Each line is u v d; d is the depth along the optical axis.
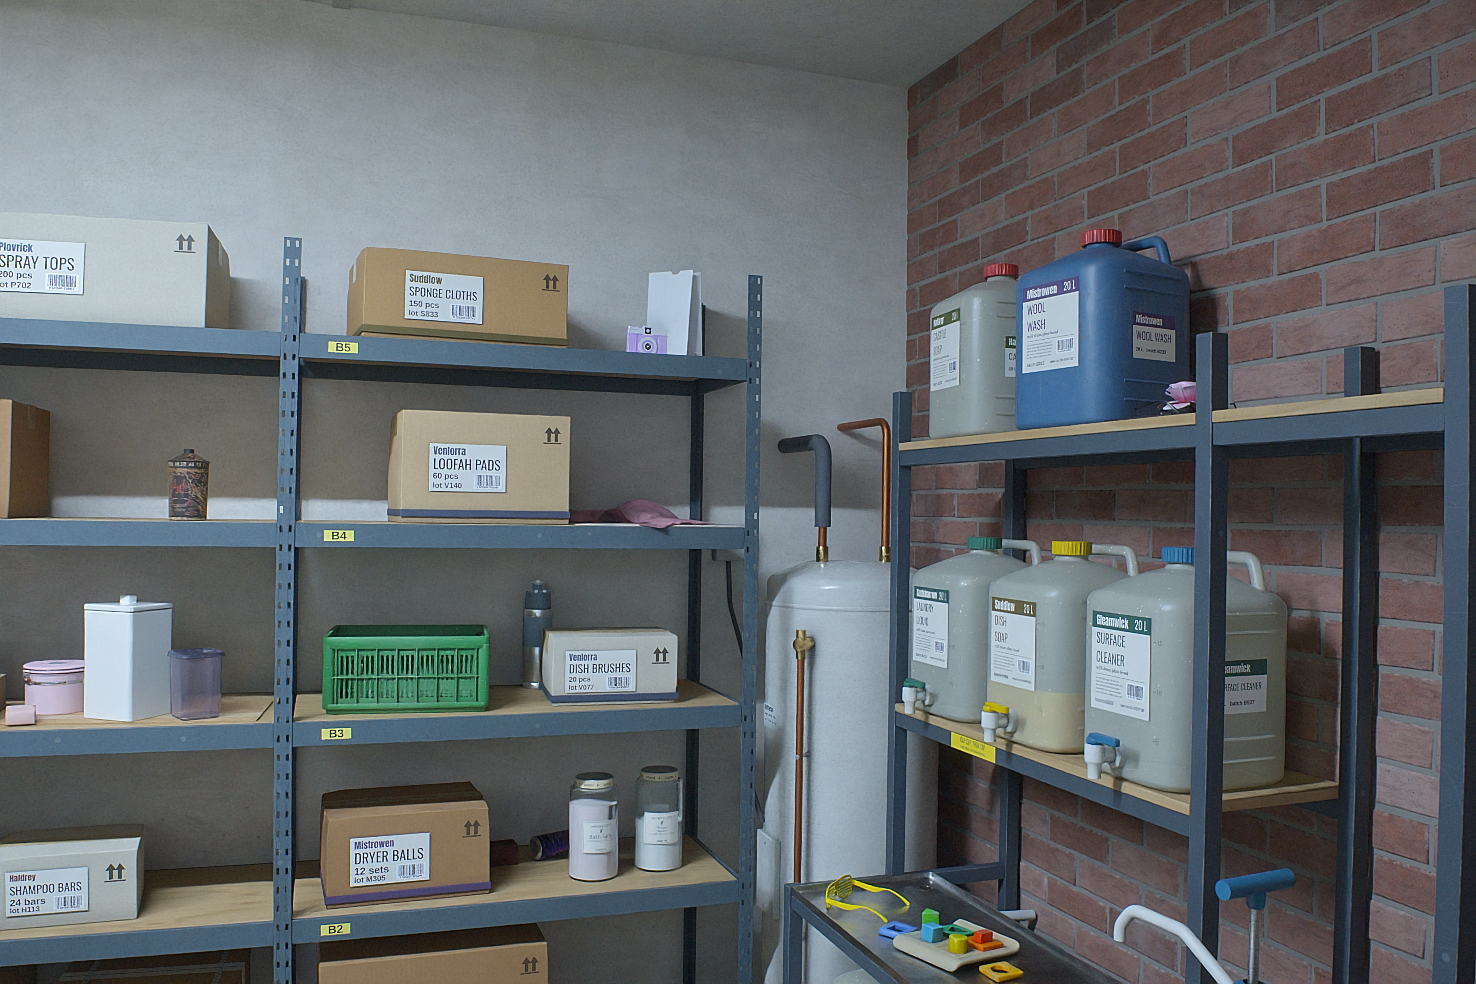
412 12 2.914
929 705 2.504
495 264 2.596
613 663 2.702
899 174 3.395
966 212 3.087
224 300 2.631
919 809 2.833
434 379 2.918
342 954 2.497
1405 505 1.792
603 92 3.097
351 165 2.878
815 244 3.302
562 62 3.060
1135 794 1.864
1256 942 1.532
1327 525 1.942
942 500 3.175
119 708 2.339
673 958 3.143
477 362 2.538
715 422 3.197
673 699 2.746
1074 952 2.575
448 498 2.568
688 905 2.689
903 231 3.397
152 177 2.722
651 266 3.139
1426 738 1.745
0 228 2.254
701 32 3.030
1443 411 1.352
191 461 2.368
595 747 3.076
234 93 2.785
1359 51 1.880
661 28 3.008
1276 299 2.054
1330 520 1.933
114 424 2.692
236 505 2.782
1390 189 1.822
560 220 3.056
